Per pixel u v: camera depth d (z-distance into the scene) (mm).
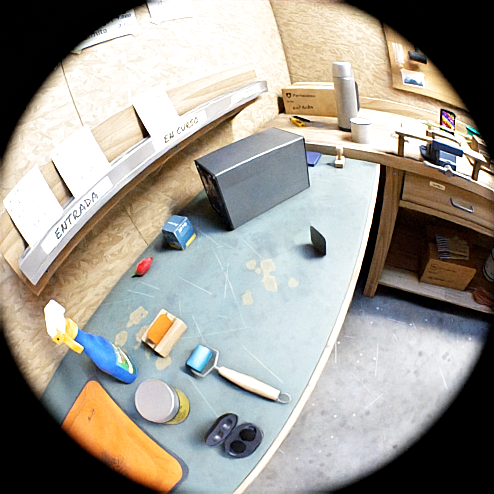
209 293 499
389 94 898
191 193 772
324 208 599
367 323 1165
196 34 545
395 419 726
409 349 966
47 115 297
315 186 674
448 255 869
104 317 510
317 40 870
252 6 681
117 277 590
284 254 526
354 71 915
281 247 542
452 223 1143
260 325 423
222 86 550
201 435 291
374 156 693
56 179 280
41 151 319
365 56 805
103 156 337
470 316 893
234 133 878
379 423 749
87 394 348
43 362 374
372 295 1243
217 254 573
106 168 346
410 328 1046
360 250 481
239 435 266
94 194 320
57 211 283
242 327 428
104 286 556
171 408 281
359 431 759
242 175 540
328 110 960
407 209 1335
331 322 391
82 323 499
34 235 251
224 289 498
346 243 504
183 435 293
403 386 838
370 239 1562
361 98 1005
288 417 293
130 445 269
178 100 452
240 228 619
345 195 617
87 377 391
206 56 624
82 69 317
